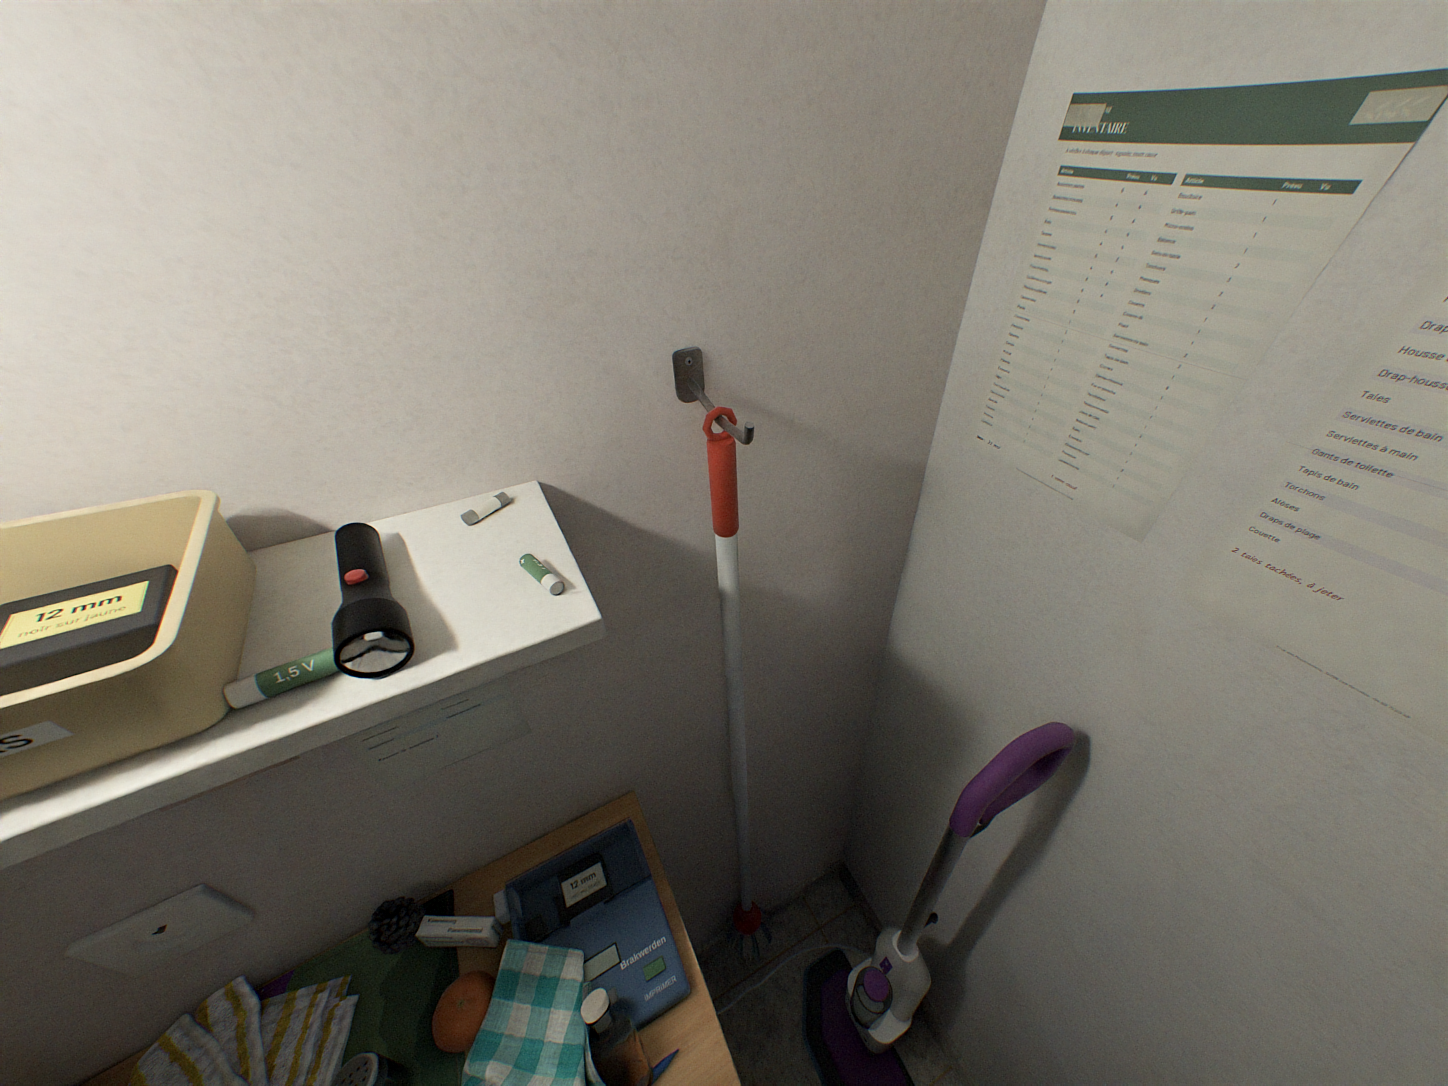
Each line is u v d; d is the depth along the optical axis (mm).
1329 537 415
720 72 390
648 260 432
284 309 359
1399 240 354
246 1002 689
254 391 376
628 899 708
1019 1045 1041
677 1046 649
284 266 349
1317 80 363
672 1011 670
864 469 682
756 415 560
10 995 571
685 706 800
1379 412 378
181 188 319
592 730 734
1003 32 465
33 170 301
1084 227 483
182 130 309
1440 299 348
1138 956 711
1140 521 516
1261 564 452
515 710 646
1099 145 459
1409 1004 491
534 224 388
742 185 434
